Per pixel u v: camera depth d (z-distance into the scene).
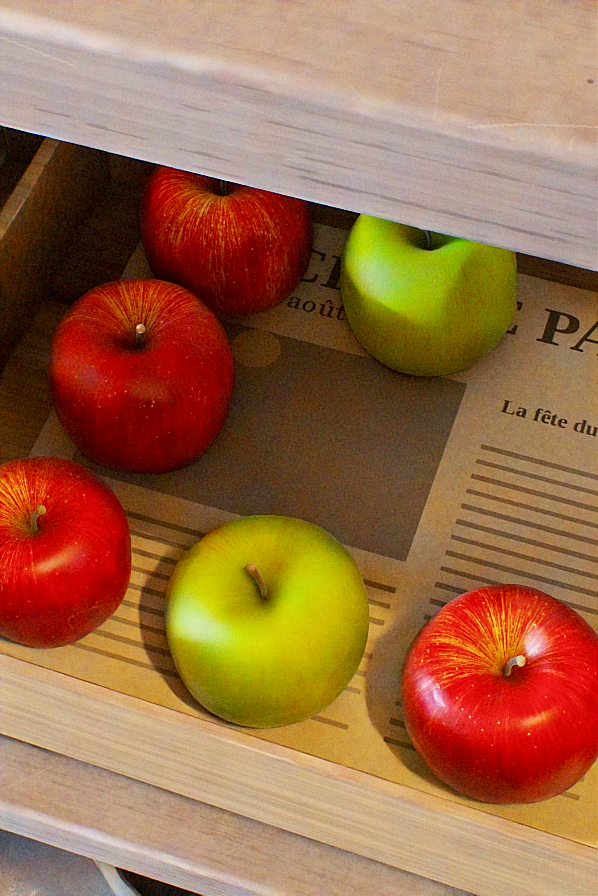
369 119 0.249
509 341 0.671
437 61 0.252
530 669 0.532
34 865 1.030
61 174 0.663
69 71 0.263
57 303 0.686
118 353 0.598
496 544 0.617
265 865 0.564
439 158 0.251
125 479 0.634
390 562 0.613
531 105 0.247
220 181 0.656
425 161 0.253
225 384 0.615
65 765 0.585
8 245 0.632
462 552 0.615
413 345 0.634
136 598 0.605
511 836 0.492
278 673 0.535
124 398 0.593
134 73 0.258
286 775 0.514
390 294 0.623
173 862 0.566
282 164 0.264
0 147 0.755
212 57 0.253
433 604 0.603
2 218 0.630
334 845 0.548
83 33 0.257
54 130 0.275
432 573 0.610
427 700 0.528
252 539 0.553
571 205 0.250
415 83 0.249
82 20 0.258
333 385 0.659
